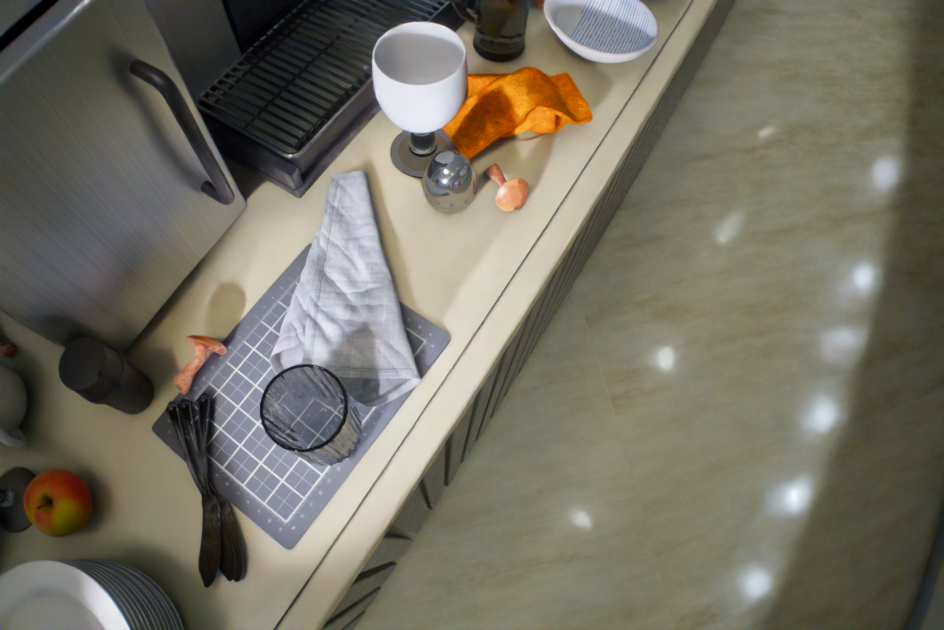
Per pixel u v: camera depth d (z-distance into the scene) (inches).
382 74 18.84
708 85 73.62
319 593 17.72
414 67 21.86
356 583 23.48
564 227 23.15
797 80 75.06
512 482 53.33
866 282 62.18
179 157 17.63
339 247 22.40
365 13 24.57
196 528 18.40
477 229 23.05
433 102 19.38
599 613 48.62
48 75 11.81
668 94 36.78
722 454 54.34
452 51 20.65
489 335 21.31
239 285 21.97
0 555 17.55
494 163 23.52
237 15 22.06
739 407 56.23
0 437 17.23
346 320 21.20
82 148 13.96
